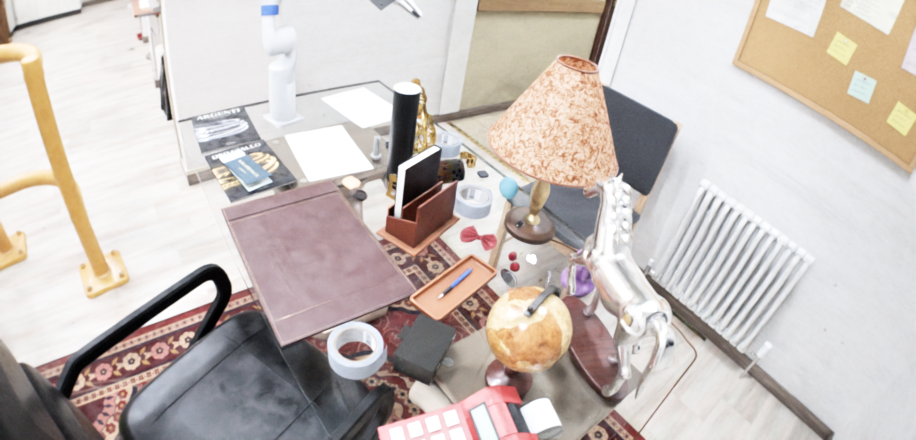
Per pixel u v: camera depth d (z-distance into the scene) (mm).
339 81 2689
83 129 2678
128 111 2945
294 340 906
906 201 1242
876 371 1440
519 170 1059
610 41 2095
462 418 778
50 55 3663
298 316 955
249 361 1073
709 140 1870
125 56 3750
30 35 4134
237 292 1894
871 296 1425
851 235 1455
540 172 1045
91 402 1326
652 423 1713
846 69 1303
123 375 1453
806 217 1599
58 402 600
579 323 1051
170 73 2036
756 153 1711
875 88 1234
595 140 1044
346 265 1101
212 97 2221
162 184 2371
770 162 1671
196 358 1050
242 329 1151
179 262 1962
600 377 937
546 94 1032
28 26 4381
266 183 1288
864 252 1422
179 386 974
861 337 1483
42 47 3831
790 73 1486
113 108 2953
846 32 1258
